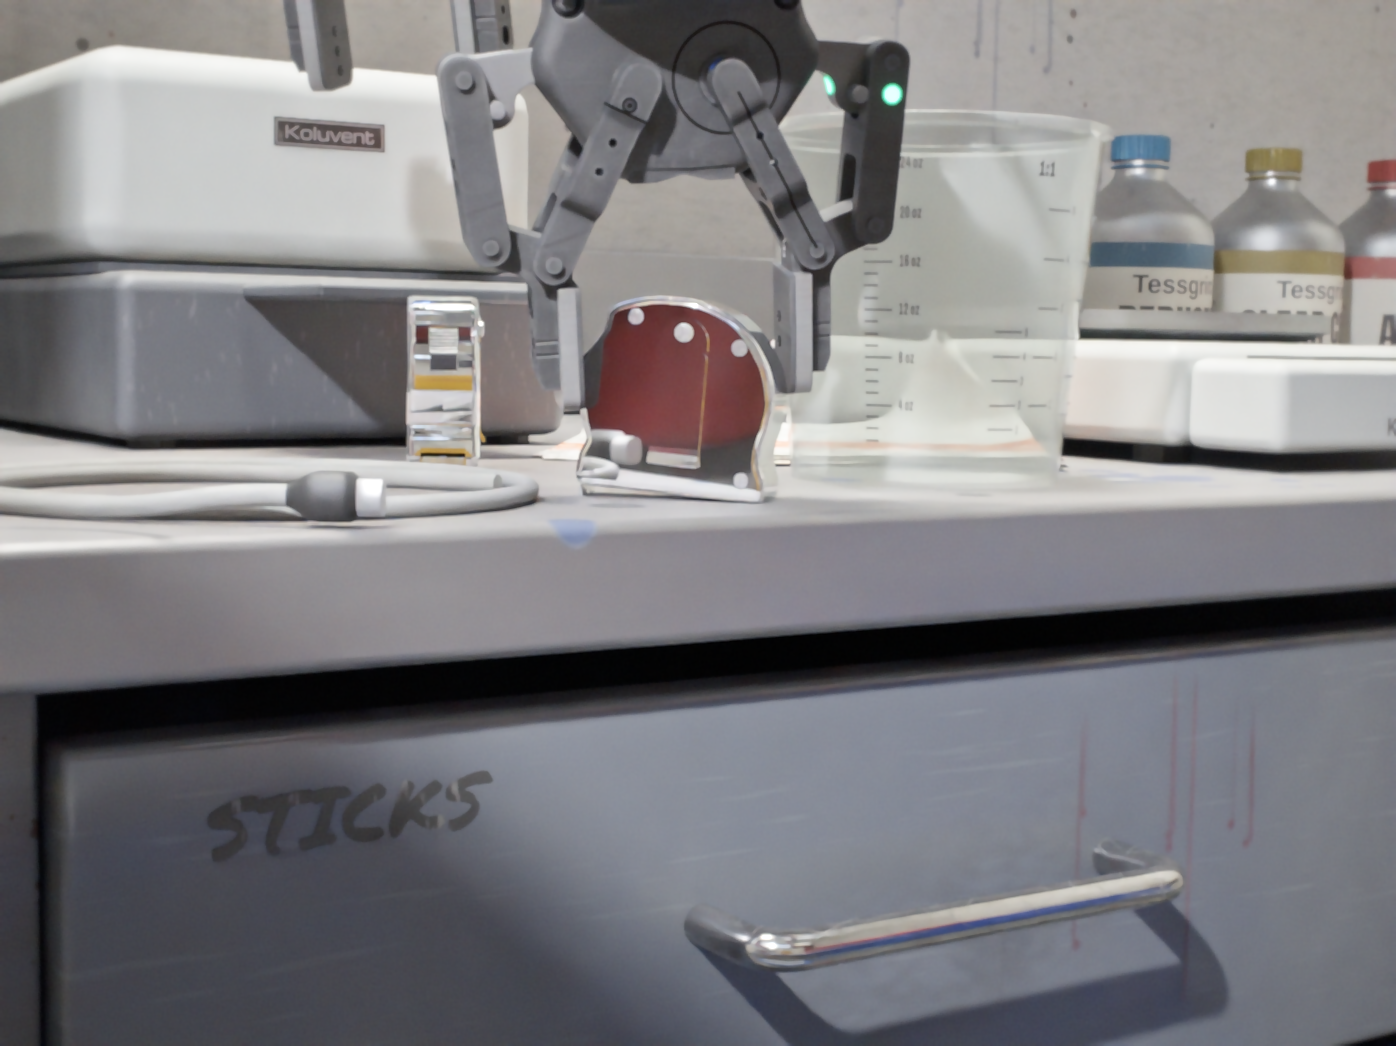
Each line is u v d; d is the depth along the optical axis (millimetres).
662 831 583
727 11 584
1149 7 1527
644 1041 586
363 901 534
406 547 511
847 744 616
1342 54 1646
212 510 517
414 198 883
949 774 639
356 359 843
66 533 484
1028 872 661
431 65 1216
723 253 1341
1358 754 745
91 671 471
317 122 855
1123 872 636
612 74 582
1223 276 1419
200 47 1140
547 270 593
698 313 605
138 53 819
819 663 1084
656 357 609
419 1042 546
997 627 999
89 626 470
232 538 488
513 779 555
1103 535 641
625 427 614
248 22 1154
